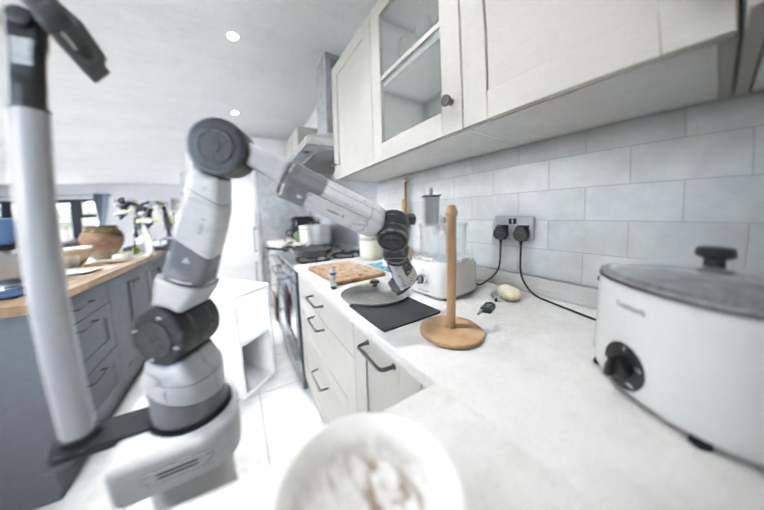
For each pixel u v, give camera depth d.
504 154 0.852
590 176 0.634
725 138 0.414
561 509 0.195
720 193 0.428
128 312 1.531
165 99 2.317
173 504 0.397
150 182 7.049
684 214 0.479
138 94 2.164
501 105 0.535
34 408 0.777
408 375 0.487
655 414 0.283
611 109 0.494
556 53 0.431
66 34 0.301
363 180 1.539
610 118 0.545
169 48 1.604
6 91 1.784
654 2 0.304
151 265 2.008
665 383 0.260
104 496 0.851
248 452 1.104
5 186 5.626
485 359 0.441
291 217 3.127
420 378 0.421
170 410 0.404
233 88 2.233
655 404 0.270
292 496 0.184
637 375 0.293
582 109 0.501
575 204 0.672
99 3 1.156
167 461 0.369
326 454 0.227
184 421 0.413
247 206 3.671
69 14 0.307
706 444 0.225
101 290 1.233
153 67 1.793
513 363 0.423
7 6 0.282
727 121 0.409
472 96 0.600
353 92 1.207
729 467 0.205
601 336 0.372
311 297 1.168
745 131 0.390
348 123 1.285
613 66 0.355
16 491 0.747
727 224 0.423
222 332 1.467
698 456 0.221
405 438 0.235
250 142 0.432
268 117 2.964
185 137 3.189
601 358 0.367
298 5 1.349
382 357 0.579
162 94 2.216
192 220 0.402
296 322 1.487
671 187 0.495
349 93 1.249
